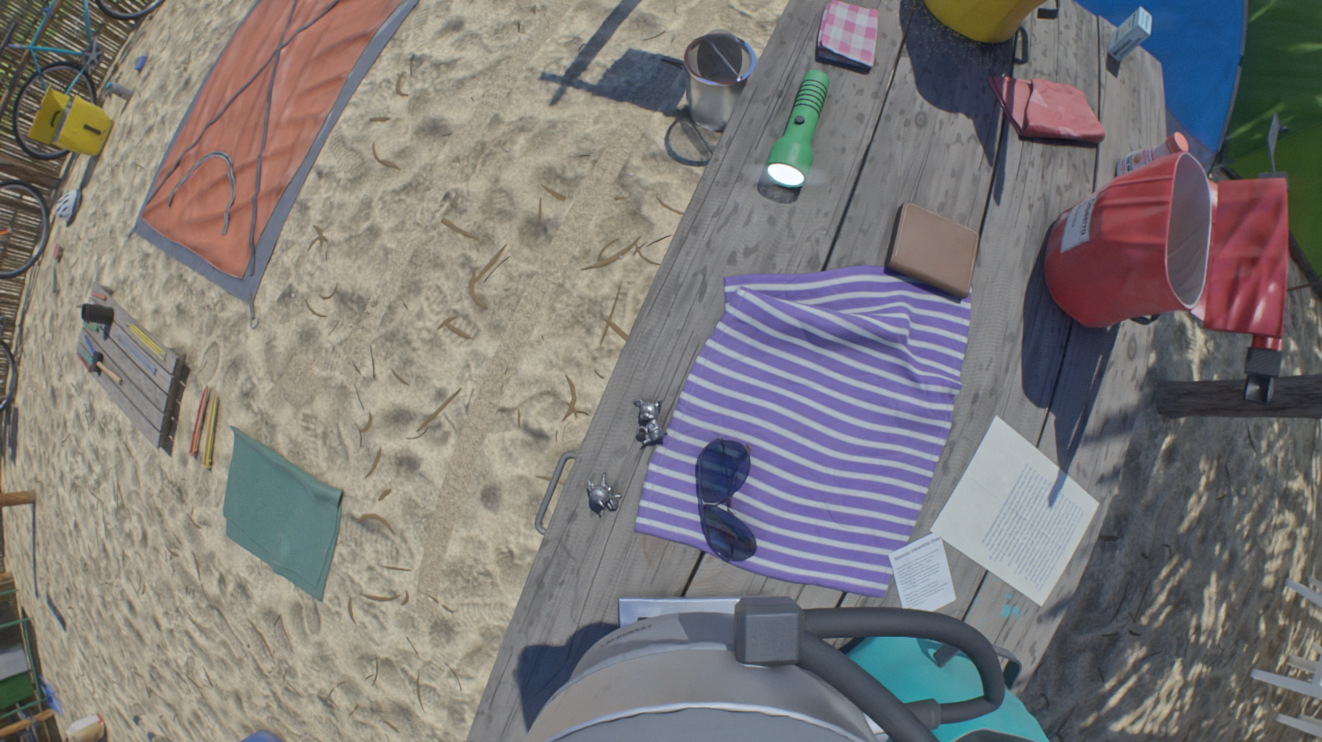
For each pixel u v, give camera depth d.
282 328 1.397
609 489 0.540
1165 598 1.229
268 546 1.373
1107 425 0.543
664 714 0.065
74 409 1.474
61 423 1.482
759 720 0.063
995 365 0.554
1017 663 0.409
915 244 0.544
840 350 0.556
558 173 1.370
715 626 0.123
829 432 0.560
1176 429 1.232
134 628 1.416
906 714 0.070
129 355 1.348
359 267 1.386
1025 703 1.250
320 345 1.385
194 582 1.399
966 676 0.417
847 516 0.555
